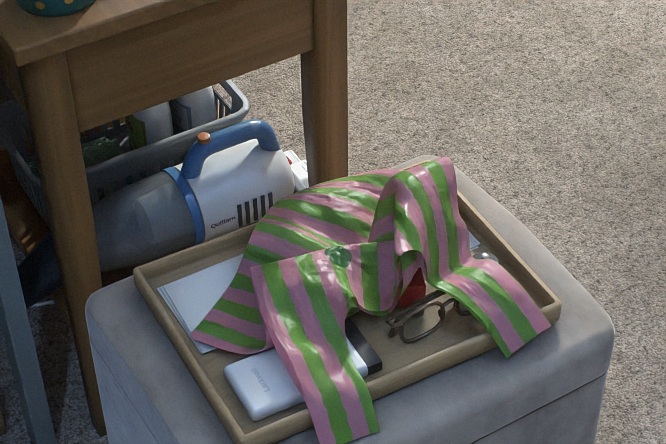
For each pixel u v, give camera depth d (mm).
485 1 2523
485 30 2458
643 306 1974
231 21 1527
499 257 1501
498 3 2518
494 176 2178
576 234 2082
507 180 2171
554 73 2367
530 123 2271
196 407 1362
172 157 1859
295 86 2348
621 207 2124
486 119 2280
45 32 1401
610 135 2247
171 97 1547
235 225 1796
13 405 1857
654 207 2123
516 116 2284
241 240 1516
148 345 1422
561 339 1433
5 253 1565
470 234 1527
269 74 2373
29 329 1654
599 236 2078
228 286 1471
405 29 2463
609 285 2005
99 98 1496
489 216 1552
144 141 1881
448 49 2419
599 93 2326
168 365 1399
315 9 1574
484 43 2431
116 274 1805
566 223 2099
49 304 1988
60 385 1881
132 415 1482
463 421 1378
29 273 1726
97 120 1513
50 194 1545
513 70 2374
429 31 2458
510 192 2151
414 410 1368
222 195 1764
